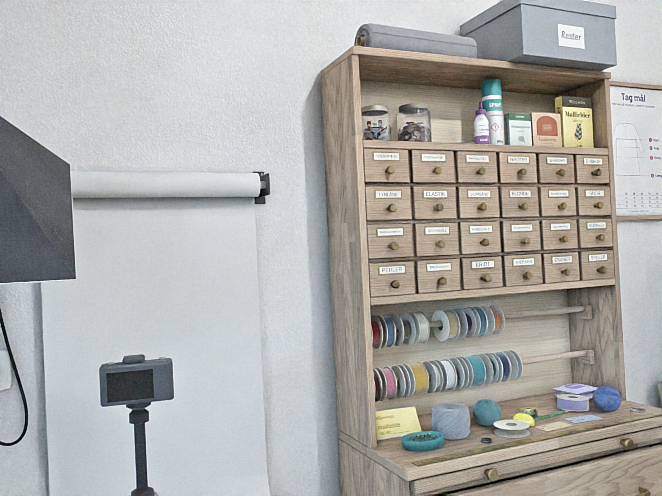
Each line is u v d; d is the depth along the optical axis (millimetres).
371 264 1395
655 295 2032
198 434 1395
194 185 1353
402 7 1679
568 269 1599
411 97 1660
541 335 1813
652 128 2041
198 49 1452
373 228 1400
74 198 1306
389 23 1661
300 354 1530
